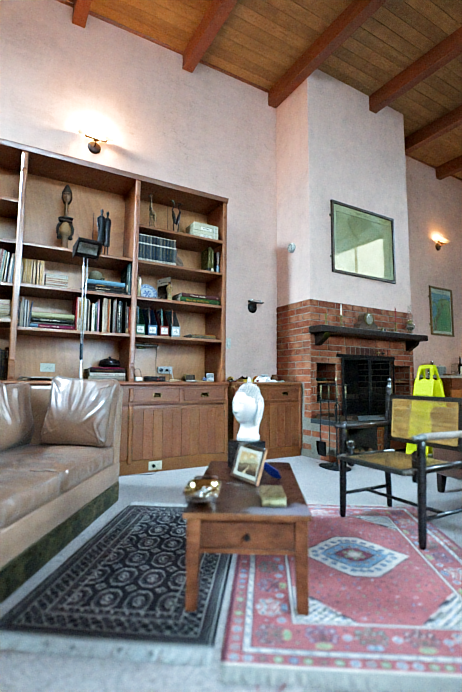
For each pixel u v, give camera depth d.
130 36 4.079
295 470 3.501
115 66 3.972
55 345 3.489
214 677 1.037
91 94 3.828
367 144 4.924
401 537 1.981
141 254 3.620
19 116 3.488
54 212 3.569
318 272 4.335
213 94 4.540
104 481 2.324
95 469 2.199
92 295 3.366
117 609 1.337
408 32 4.074
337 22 3.905
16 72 3.501
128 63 4.045
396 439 2.440
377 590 1.473
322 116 4.562
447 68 4.547
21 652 1.120
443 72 4.603
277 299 4.753
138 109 4.062
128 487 2.896
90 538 1.953
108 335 3.354
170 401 3.519
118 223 3.858
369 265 4.746
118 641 1.170
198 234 3.910
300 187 4.488
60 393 2.453
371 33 4.097
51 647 1.141
